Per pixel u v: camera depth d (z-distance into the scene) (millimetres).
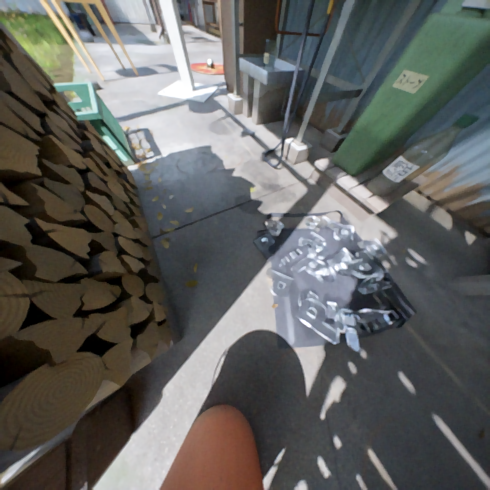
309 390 330
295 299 423
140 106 1031
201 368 335
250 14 842
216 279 443
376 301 438
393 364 367
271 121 1047
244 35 900
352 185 573
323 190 703
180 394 311
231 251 496
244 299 420
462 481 280
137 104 1044
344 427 305
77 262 187
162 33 2188
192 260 469
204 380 325
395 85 389
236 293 427
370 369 358
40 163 220
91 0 986
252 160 789
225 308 404
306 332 381
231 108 1073
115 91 1136
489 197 568
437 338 405
